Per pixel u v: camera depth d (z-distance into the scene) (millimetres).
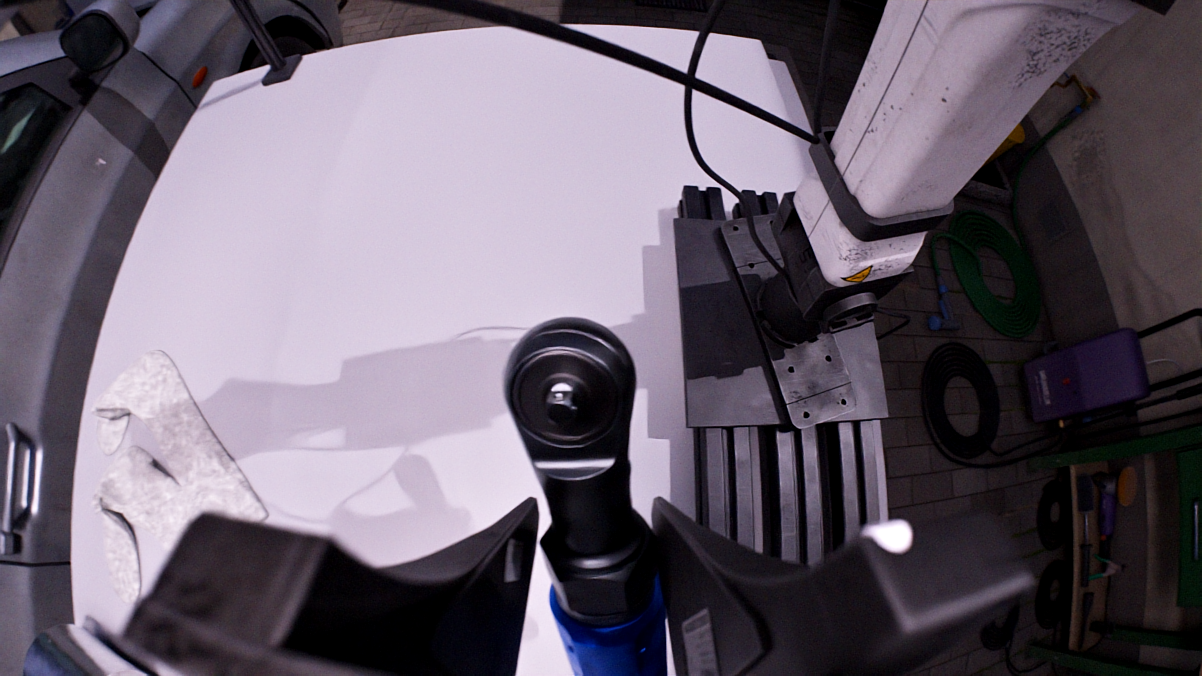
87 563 278
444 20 1801
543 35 78
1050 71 73
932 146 113
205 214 438
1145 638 563
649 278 421
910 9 88
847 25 1964
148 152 592
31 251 352
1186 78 473
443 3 61
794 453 338
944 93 93
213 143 481
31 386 357
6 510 256
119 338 377
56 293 413
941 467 1179
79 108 398
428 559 73
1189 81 464
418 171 457
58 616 311
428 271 416
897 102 113
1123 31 682
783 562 70
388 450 359
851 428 340
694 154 205
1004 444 1205
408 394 376
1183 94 512
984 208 1558
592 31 551
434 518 343
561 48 535
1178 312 713
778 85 533
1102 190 1024
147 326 384
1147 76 651
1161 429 768
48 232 385
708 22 135
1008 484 1156
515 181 454
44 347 388
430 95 499
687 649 86
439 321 400
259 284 407
